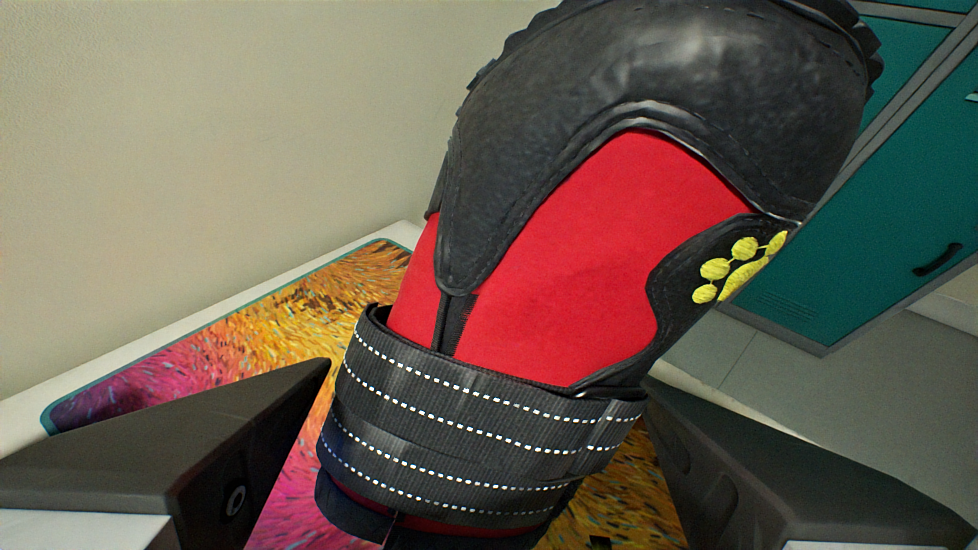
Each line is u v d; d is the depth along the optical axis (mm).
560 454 90
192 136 273
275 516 230
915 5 678
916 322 1333
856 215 914
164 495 54
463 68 402
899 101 759
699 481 81
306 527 227
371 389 92
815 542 59
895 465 975
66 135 229
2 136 212
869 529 58
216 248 335
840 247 974
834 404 1091
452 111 428
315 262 394
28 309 268
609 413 92
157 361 300
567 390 89
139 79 236
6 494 53
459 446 90
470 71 411
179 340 315
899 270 928
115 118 240
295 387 93
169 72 244
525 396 85
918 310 1356
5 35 193
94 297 292
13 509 54
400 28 330
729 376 1140
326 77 312
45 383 287
